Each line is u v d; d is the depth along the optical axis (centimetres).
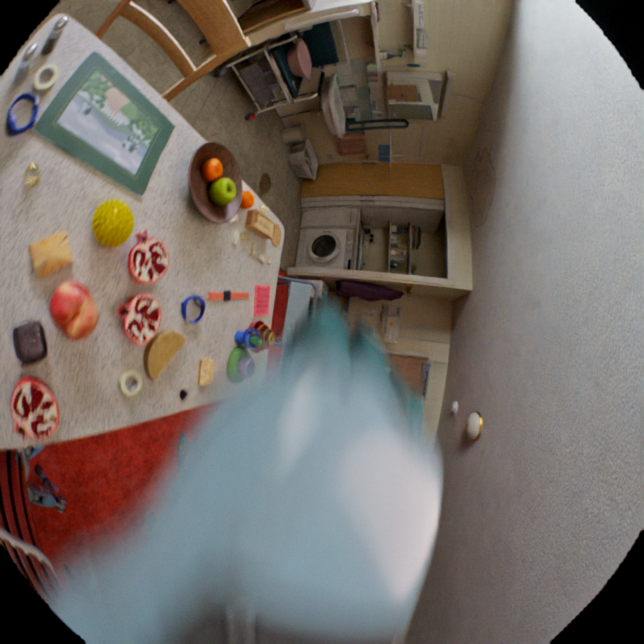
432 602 87.2
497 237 146.3
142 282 34.7
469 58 89.1
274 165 209.4
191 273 52.9
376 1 69.1
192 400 55.3
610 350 34.8
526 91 63.6
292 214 269.6
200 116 105.6
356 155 241.0
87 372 26.3
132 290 36.3
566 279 66.5
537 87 51.8
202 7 22.6
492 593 41.2
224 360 69.7
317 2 62.0
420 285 228.1
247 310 81.3
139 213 35.0
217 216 54.0
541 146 69.5
